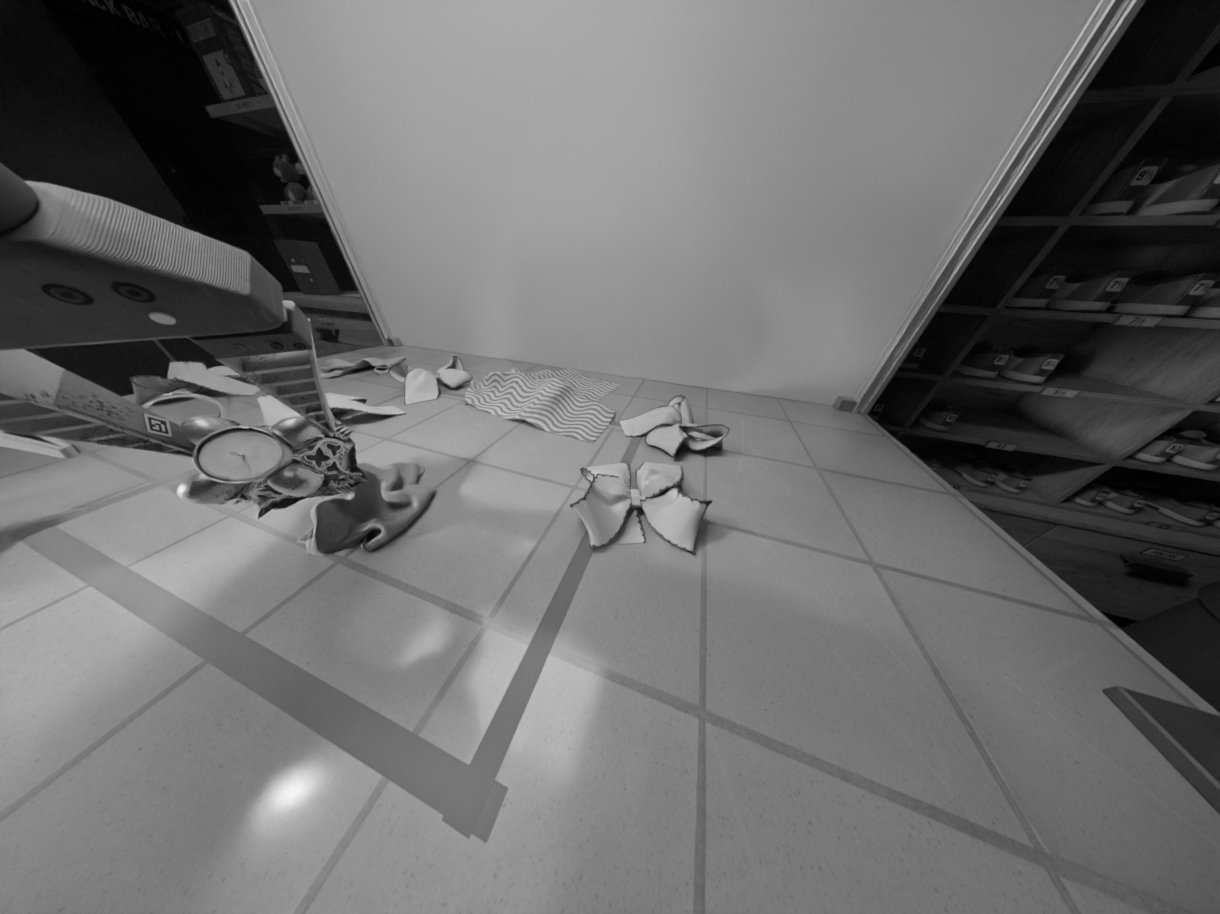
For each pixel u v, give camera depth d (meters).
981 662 0.198
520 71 0.476
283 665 0.180
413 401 0.536
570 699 0.171
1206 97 0.457
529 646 0.195
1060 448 0.778
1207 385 0.624
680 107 0.442
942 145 0.385
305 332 0.149
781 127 0.421
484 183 0.587
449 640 0.196
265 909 0.112
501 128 0.527
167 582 0.223
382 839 0.127
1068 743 0.164
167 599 0.211
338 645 0.191
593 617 0.213
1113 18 0.296
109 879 0.116
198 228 3.644
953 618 0.224
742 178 0.463
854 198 0.437
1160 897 0.122
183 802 0.133
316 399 0.182
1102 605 0.902
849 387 0.582
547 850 0.126
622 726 0.162
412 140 0.585
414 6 0.473
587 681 0.179
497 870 0.122
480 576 0.238
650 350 0.672
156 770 0.141
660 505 0.289
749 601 0.229
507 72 0.482
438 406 0.526
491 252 0.662
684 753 0.154
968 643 0.208
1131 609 0.880
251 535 0.264
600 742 0.156
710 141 0.452
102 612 0.202
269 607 0.210
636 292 0.611
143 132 3.109
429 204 0.646
